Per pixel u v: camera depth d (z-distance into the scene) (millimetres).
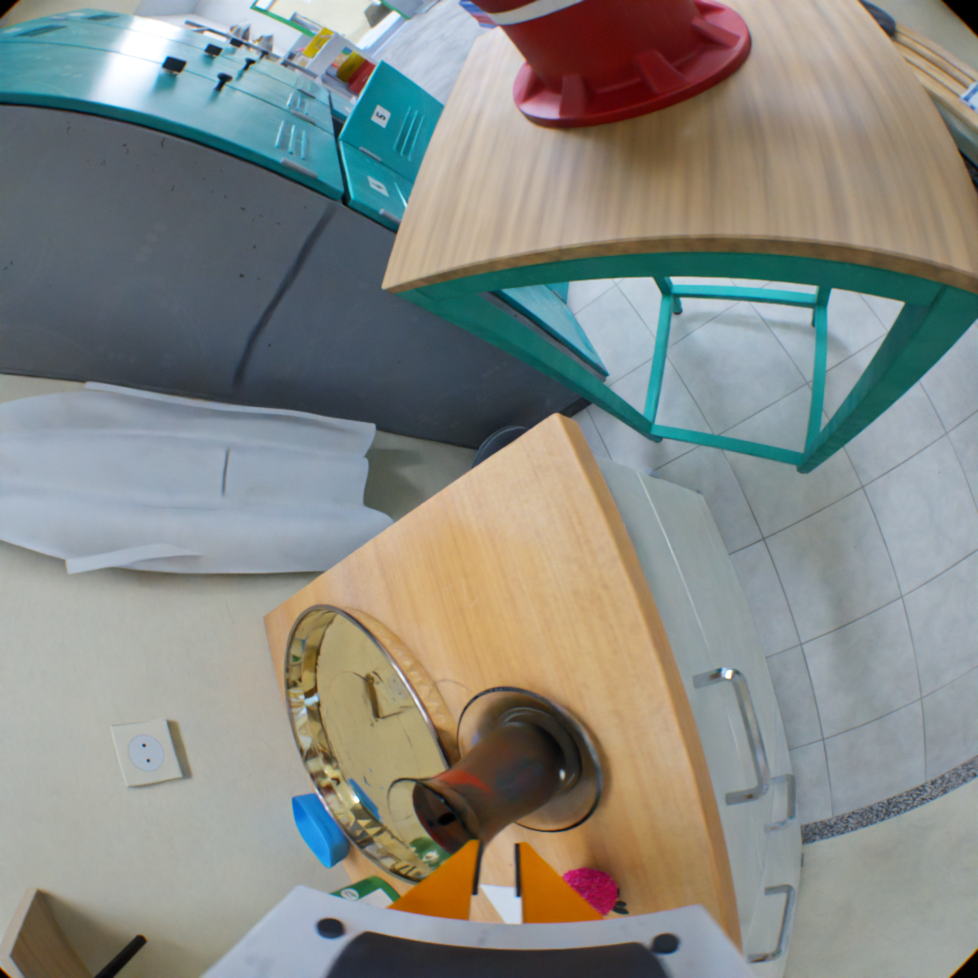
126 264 304
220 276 399
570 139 192
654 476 435
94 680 294
